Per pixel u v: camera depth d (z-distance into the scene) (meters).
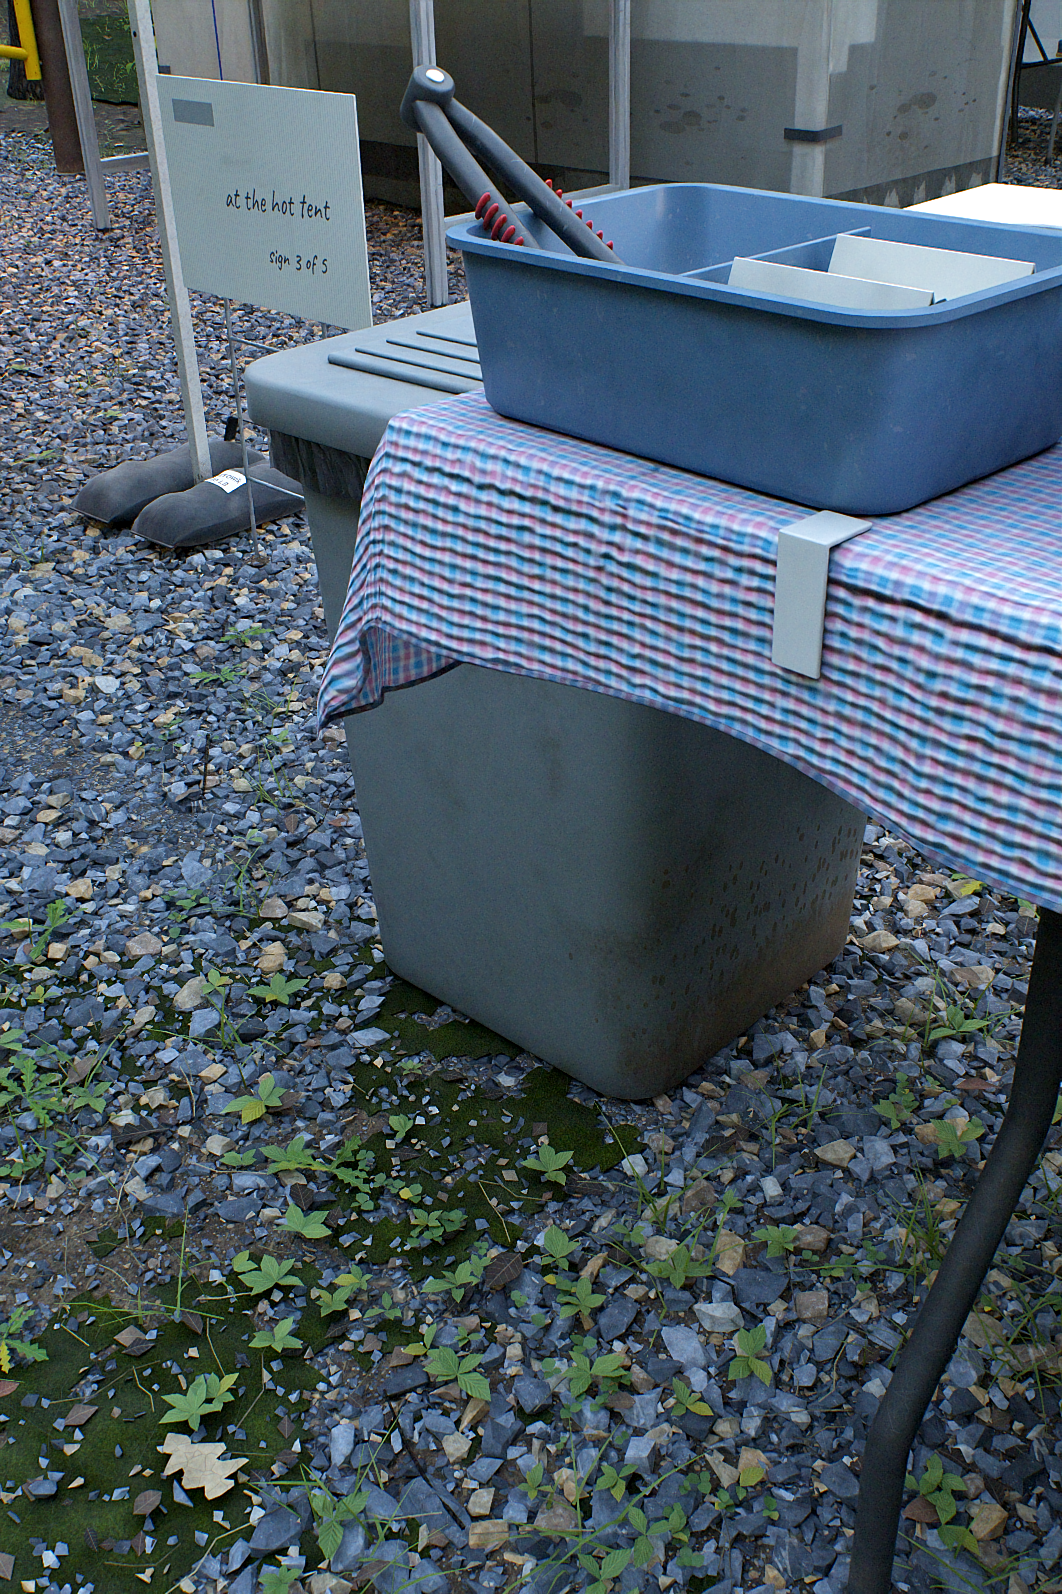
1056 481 0.632
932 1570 1.029
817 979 1.581
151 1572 1.042
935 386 0.576
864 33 3.976
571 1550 1.049
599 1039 1.391
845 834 1.499
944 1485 1.067
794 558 0.585
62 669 2.237
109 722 2.108
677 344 0.622
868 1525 0.925
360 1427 1.138
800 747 0.626
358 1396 1.147
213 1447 1.113
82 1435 1.136
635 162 4.430
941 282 0.647
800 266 0.685
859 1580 0.953
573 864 1.307
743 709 0.640
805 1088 1.436
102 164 5.001
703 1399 1.137
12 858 1.814
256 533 2.556
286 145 2.127
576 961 1.363
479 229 0.711
